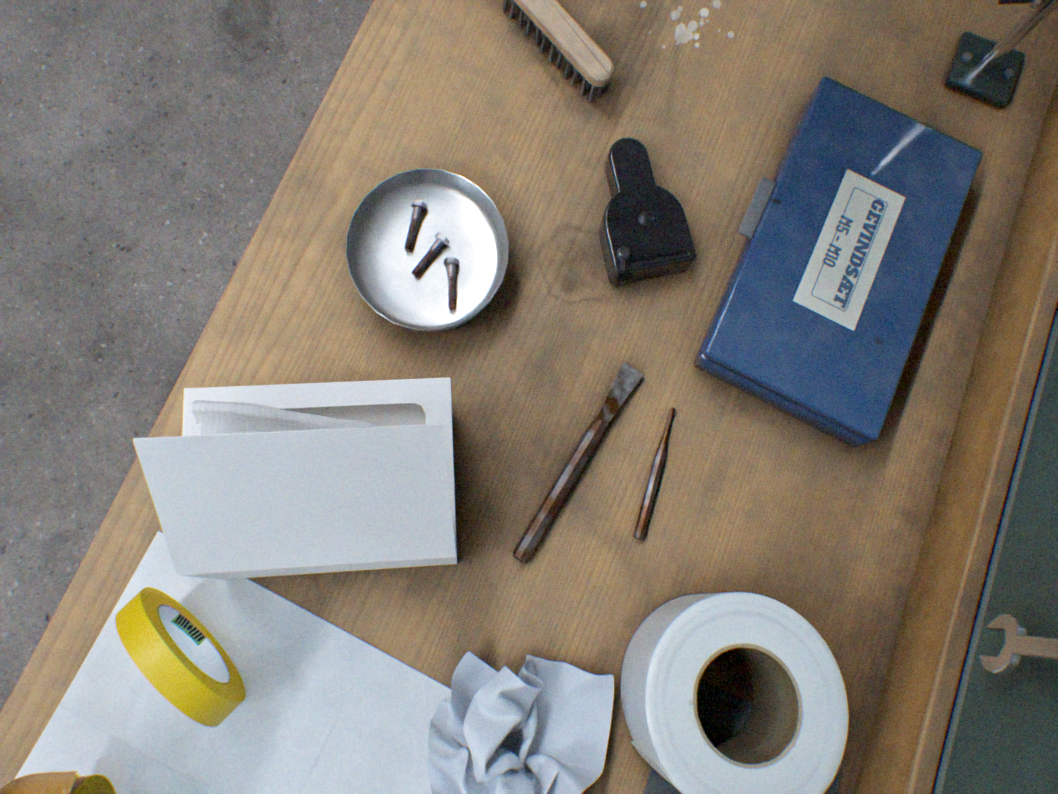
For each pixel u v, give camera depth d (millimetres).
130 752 681
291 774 684
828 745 612
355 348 767
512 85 836
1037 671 541
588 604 729
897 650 726
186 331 1680
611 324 787
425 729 698
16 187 1725
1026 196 828
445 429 626
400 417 638
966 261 823
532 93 836
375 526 576
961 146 800
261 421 578
